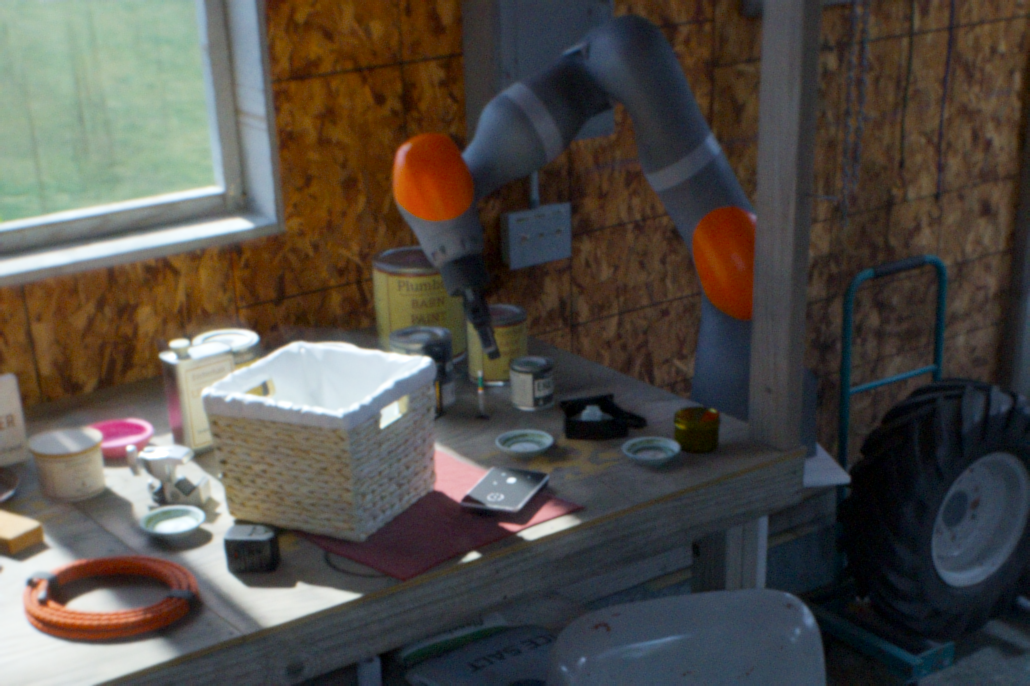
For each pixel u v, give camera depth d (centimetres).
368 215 333.4
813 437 314.3
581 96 282.5
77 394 309.6
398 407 252.6
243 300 323.4
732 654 253.4
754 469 273.5
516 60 327.7
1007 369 475.2
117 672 215.4
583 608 347.5
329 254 331.2
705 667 253.5
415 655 320.1
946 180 434.4
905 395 456.2
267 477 249.1
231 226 317.7
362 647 237.4
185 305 316.3
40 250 304.9
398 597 238.1
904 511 383.2
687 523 268.9
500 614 345.8
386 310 314.9
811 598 421.8
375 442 246.1
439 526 253.5
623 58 274.7
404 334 298.1
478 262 276.1
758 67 381.3
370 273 338.6
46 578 232.5
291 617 228.2
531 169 280.6
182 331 317.9
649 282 385.0
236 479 252.0
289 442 244.2
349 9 314.6
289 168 319.1
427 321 313.9
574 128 280.0
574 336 377.3
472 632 326.1
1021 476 406.6
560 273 368.3
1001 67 431.3
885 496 388.2
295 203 322.6
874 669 416.4
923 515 386.9
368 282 339.1
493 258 355.8
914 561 390.5
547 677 251.3
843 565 448.0
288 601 232.5
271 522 253.4
